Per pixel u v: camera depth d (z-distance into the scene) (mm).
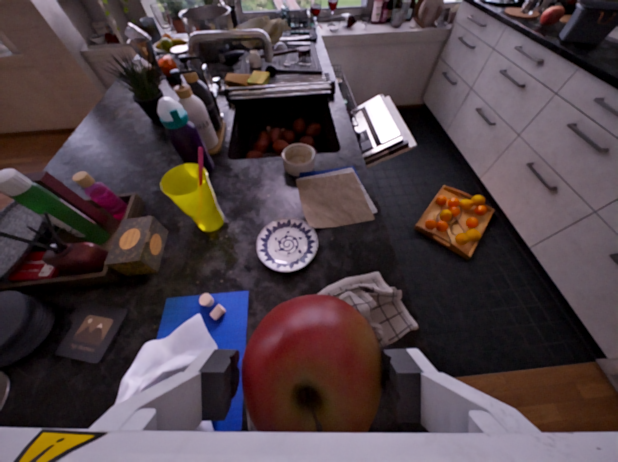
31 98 2037
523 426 54
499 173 1530
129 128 794
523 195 1379
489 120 1573
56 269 467
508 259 1441
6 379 381
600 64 997
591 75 1020
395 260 493
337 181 624
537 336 1193
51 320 426
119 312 439
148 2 1686
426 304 1298
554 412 1019
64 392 373
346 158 681
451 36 1859
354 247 513
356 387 75
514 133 1403
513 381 1088
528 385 1077
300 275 479
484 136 1625
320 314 89
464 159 1898
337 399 74
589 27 1078
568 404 1034
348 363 77
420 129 2223
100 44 1799
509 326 1224
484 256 1456
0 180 354
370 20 2007
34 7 1440
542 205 1276
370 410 78
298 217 563
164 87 957
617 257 985
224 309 436
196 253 513
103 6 1601
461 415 65
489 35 1514
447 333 1213
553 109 1182
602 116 996
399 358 85
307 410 80
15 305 391
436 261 1444
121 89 956
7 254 468
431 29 1853
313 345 79
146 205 595
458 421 65
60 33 1605
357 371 77
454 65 1855
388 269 482
